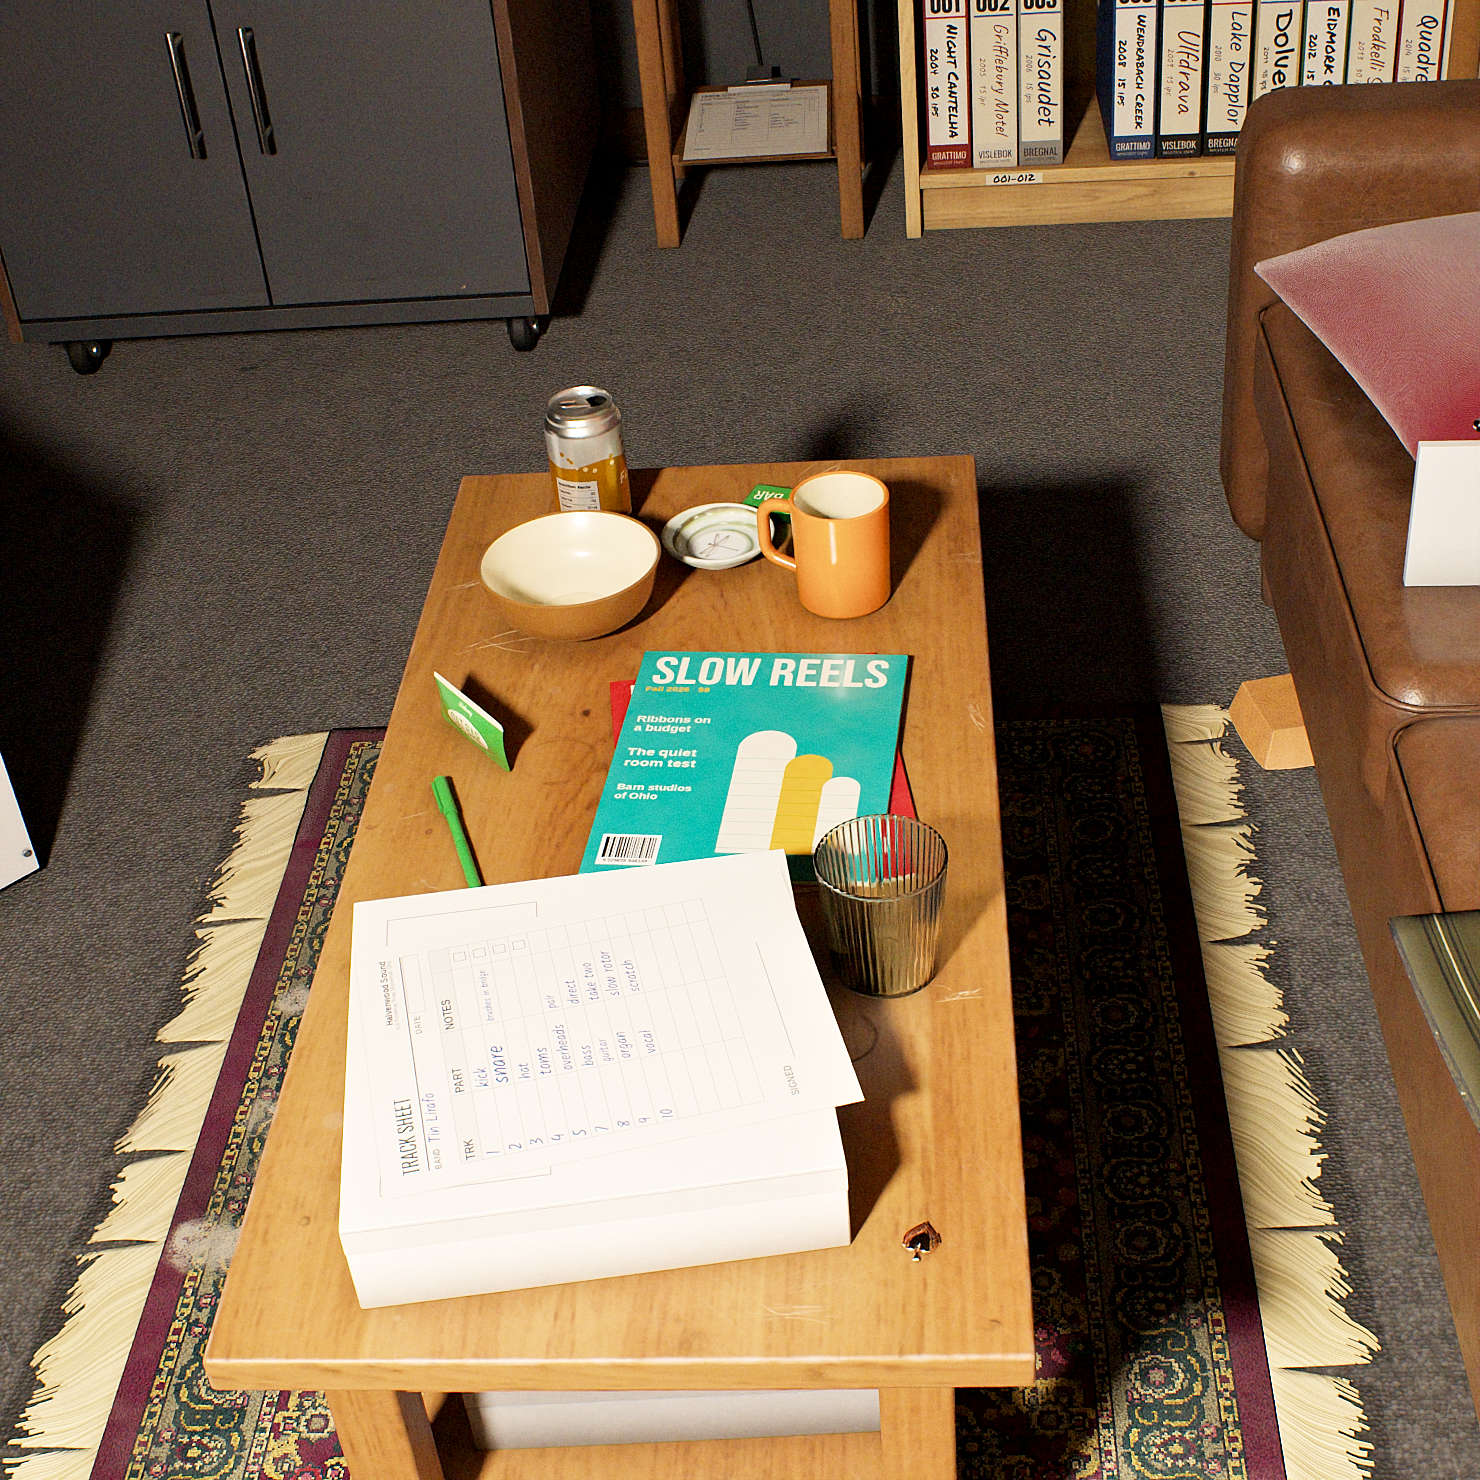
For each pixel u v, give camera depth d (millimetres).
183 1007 2114
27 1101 2025
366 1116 1300
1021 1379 1221
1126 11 3200
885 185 3573
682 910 1427
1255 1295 1740
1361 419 1959
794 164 3671
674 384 3067
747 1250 1275
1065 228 3390
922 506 1941
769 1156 1252
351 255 3005
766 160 3350
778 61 3627
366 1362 1241
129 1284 1837
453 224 2972
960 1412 1673
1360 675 1714
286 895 2227
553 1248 1256
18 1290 1844
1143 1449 1634
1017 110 3327
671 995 1364
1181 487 2749
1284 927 2091
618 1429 1487
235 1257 1309
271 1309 1275
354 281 3028
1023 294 3215
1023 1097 1931
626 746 1673
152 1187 1924
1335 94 2171
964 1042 1409
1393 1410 1651
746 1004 1353
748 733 1675
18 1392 1758
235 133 2914
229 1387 1260
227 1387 1260
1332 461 1915
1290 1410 1654
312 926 2186
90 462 3015
